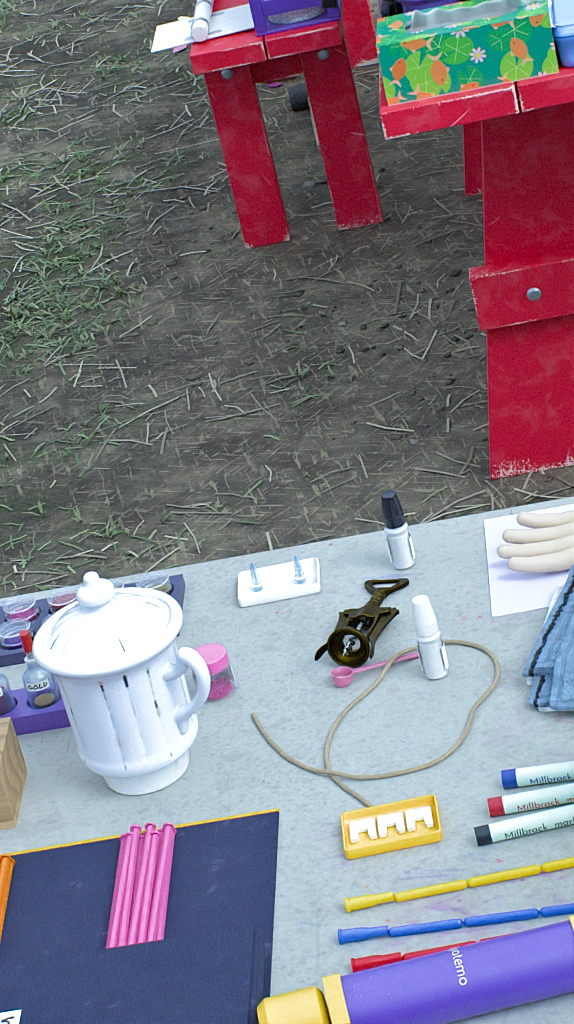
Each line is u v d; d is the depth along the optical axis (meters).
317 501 4.023
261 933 1.866
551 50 3.305
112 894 1.949
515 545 2.233
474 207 4.932
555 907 1.813
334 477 4.082
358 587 2.277
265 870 1.932
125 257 5.101
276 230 4.979
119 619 2.004
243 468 4.179
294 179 5.274
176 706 2.035
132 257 5.093
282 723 2.110
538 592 2.200
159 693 2.014
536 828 1.897
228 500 4.092
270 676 2.179
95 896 1.951
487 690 2.079
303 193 5.194
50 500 4.231
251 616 2.274
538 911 1.816
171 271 4.985
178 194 5.345
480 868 1.882
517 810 1.927
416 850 1.918
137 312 4.844
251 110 4.863
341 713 2.097
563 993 1.727
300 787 2.024
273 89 5.795
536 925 1.811
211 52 4.695
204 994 1.782
